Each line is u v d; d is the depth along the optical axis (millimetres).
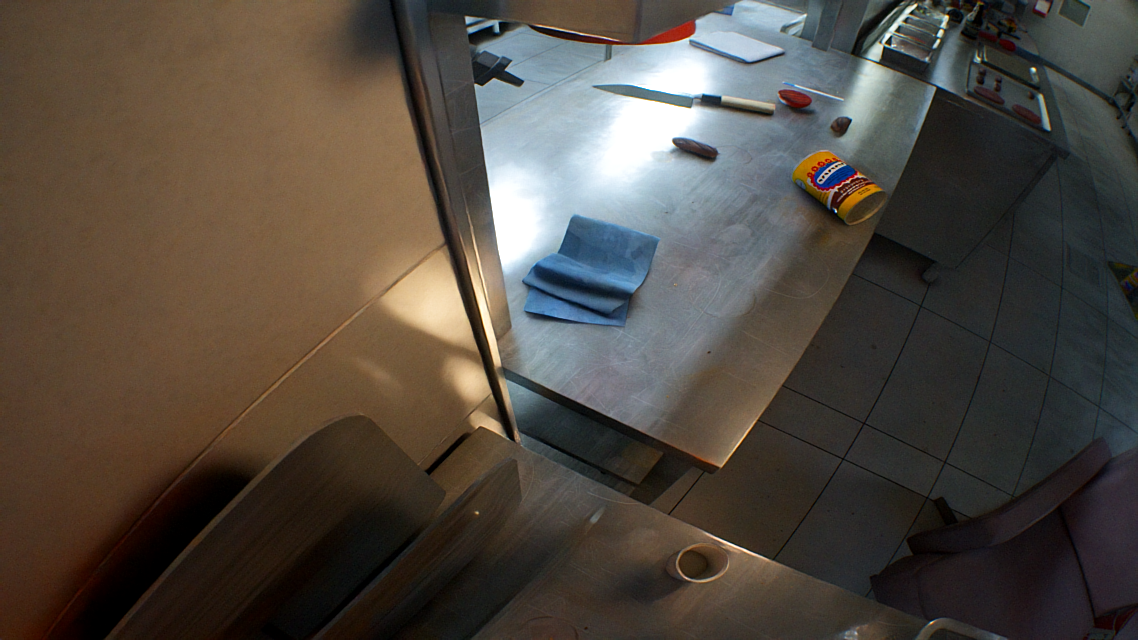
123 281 185
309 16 165
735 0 231
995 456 1436
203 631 251
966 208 1413
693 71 1016
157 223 183
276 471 237
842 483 1428
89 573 238
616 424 624
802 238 752
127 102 135
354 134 238
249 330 268
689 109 928
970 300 1763
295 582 334
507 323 654
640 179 816
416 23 201
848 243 749
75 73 110
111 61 117
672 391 629
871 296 1770
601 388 633
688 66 1029
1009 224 1999
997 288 1796
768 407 1562
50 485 194
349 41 191
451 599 524
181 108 156
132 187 162
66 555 216
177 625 219
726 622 502
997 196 1298
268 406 318
